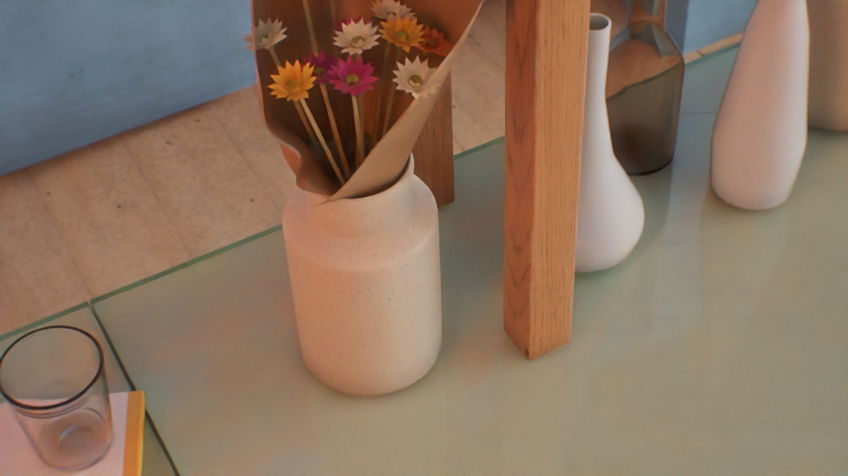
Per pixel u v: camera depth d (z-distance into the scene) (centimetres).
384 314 117.3
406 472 120.0
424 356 124.2
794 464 119.4
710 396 124.7
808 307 131.5
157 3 274.9
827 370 126.3
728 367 126.9
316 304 117.8
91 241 268.4
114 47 276.3
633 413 123.6
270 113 110.4
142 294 135.2
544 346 126.5
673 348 128.6
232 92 297.9
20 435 121.0
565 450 121.1
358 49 101.6
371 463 120.8
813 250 136.5
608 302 132.7
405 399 125.4
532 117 107.0
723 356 127.8
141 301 134.5
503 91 295.5
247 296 134.6
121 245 267.5
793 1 124.1
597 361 127.8
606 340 129.5
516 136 110.9
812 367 126.6
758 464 119.5
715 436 121.7
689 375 126.4
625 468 119.6
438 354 127.0
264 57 107.0
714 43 304.5
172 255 265.2
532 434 122.4
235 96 296.9
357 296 115.3
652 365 127.3
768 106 130.1
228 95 297.2
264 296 134.5
